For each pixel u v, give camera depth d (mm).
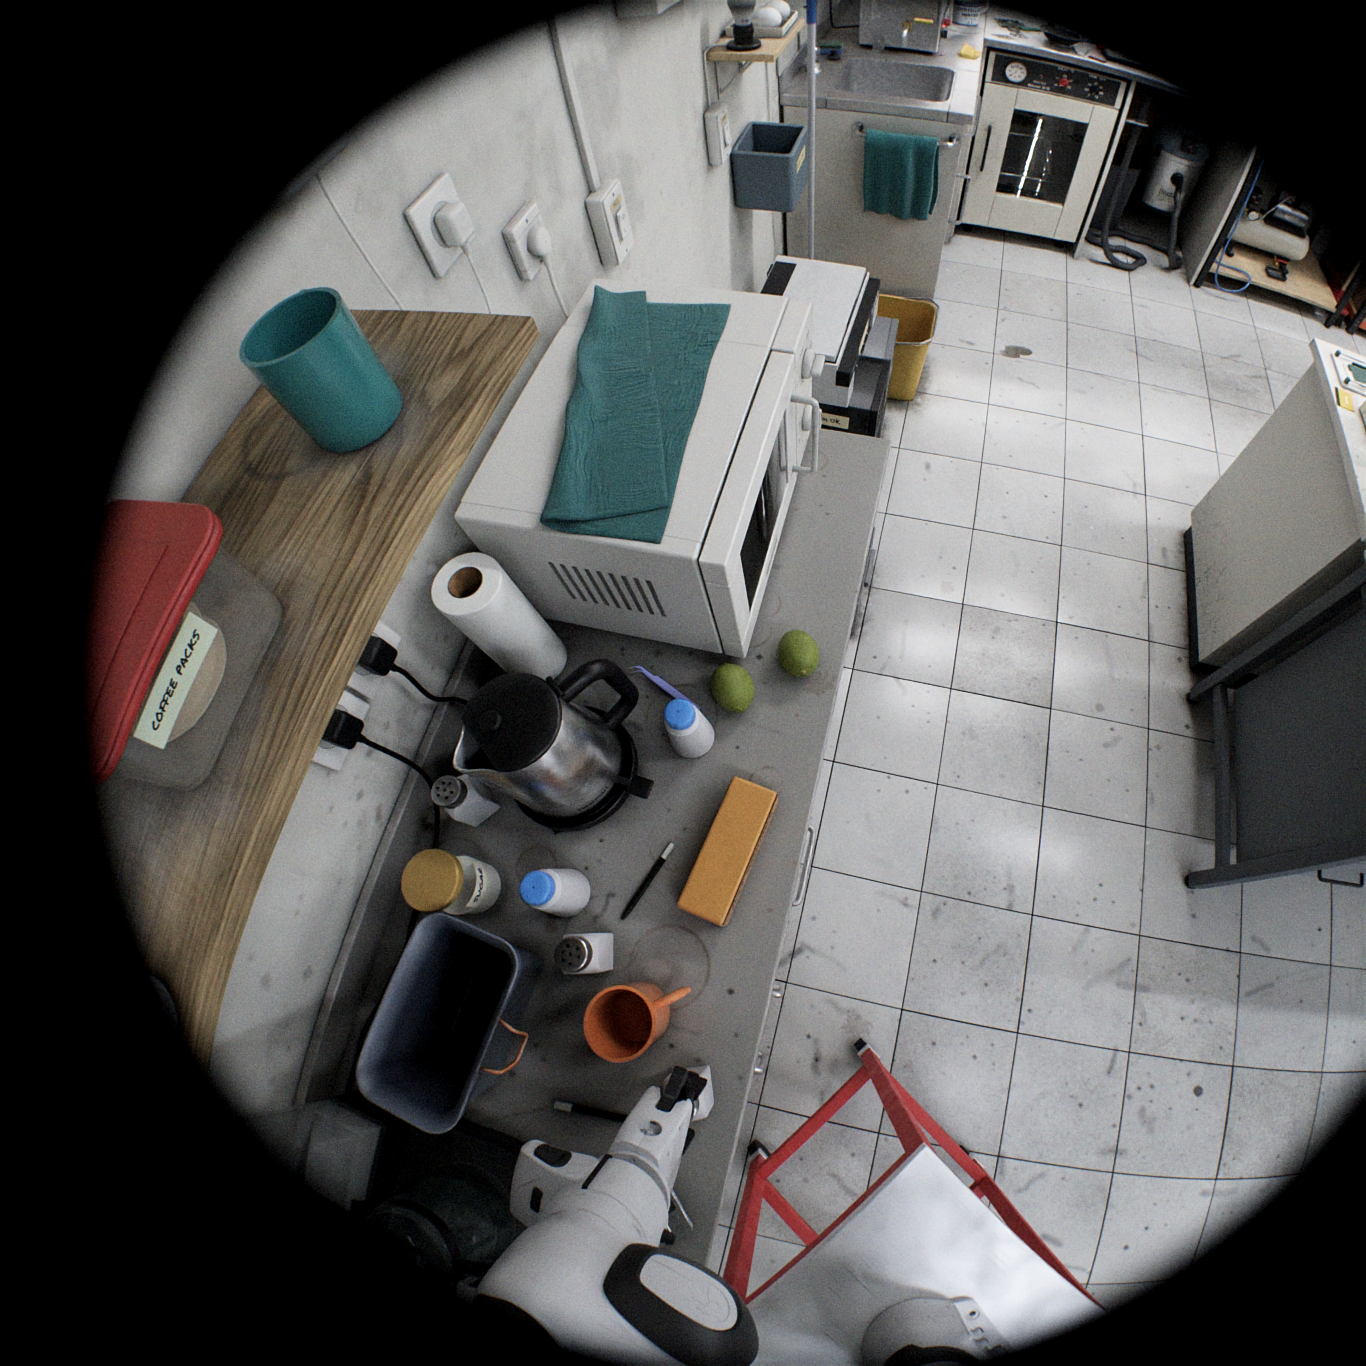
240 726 344
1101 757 1753
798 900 873
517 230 724
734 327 805
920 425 2245
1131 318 2489
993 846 1665
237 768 334
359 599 377
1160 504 2097
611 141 893
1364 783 1095
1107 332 2449
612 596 793
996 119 2194
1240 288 2607
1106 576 1985
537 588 825
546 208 792
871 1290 658
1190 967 1525
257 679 356
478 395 443
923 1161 718
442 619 801
